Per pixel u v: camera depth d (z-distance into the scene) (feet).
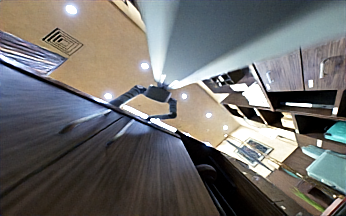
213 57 0.292
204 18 0.181
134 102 6.916
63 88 0.870
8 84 0.558
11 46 2.374
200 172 1.390
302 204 5.543
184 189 0.623
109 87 6.034
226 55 0.258
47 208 0.261
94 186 0.364
